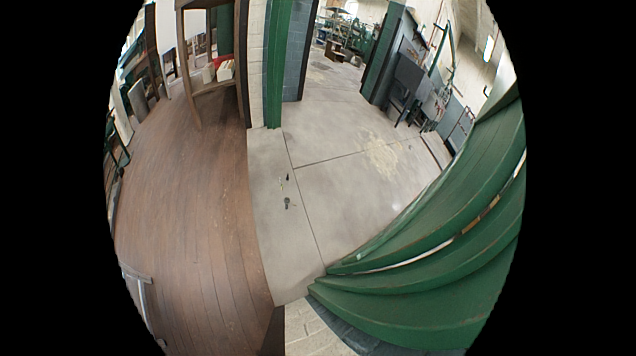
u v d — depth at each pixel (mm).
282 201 687
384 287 122
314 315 234
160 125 621
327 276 488
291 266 515
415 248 138
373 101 1790
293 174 800
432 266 72
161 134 583
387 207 828
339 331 131
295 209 681
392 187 952
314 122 1146
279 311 319
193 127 769
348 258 365
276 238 571
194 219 452
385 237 318
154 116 626
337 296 219
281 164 818
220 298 312
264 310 362
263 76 706
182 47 310
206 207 519
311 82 1669
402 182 1022
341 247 619
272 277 463
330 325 161
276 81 727
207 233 453
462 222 67
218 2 440
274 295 417
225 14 718
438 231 103
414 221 253
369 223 731
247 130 905
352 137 1169
